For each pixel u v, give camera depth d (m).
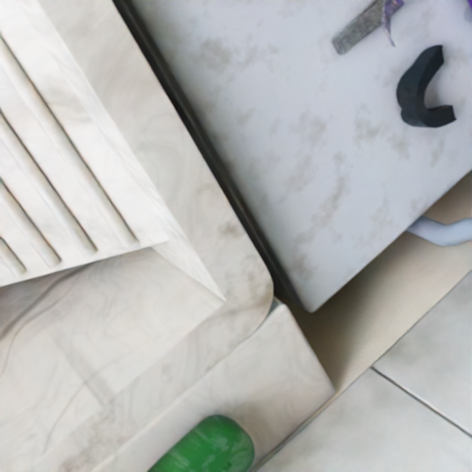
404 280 0.667
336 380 0.620
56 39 0.423
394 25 0.561
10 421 0.530
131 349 0.531
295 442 0.583
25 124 0.493
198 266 0.521
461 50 0.601
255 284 0.532
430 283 0.651
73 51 0.421
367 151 0.584
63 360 0.554
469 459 0.505
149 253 0.605
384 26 0.518
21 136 0.500
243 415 0.564
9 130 0.494
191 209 0.489
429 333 0.602
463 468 0.502
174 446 0.527
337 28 0.537
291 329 0.561
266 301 0.541
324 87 0.547
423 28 0.575
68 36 0.417
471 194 0.708
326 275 0.602
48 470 0.496
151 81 0.449
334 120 0.560
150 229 0.534
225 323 0.530
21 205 0.539
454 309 0.608
